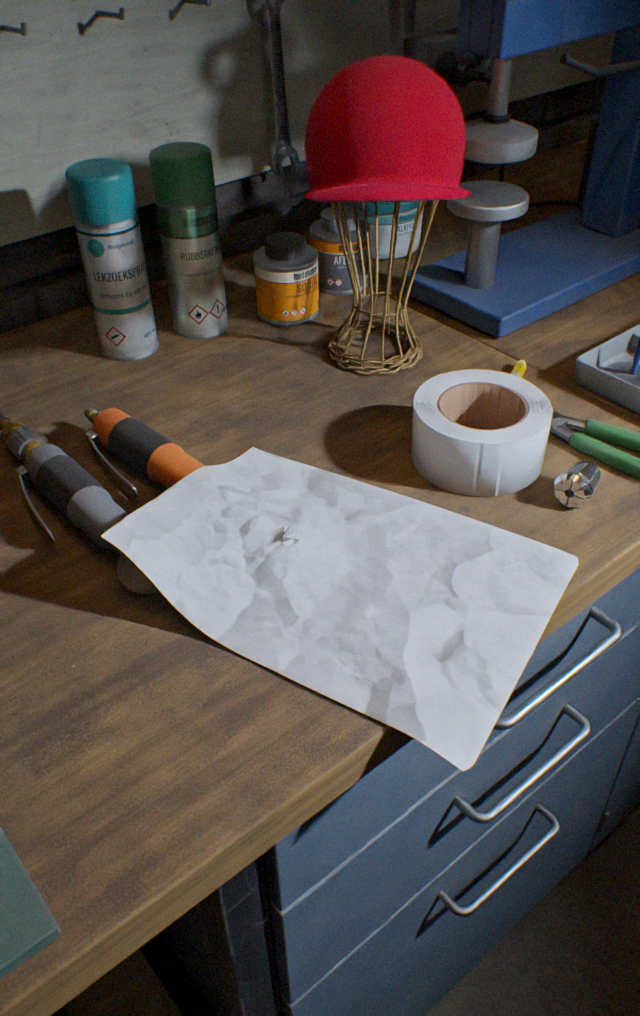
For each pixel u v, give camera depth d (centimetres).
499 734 77.4
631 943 132.3
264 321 100.9
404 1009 105.2
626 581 79.1
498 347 95.3
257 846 52.8
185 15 94.4
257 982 72.1
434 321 100.3
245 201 114.0
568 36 85.8
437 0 115.7
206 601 64.0
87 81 91.1
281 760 54.7
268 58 103.6
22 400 88.3
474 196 93.2
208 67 99.2
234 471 75.9
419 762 68.4
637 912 136.0
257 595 65.2
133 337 92.6
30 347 97.0
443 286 100.6
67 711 57.9
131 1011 111.5
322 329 99.2
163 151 87.2
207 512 68.7
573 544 70.0
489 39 81.4
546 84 138.1
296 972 74.1
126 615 64.7
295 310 98.9
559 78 139.4
